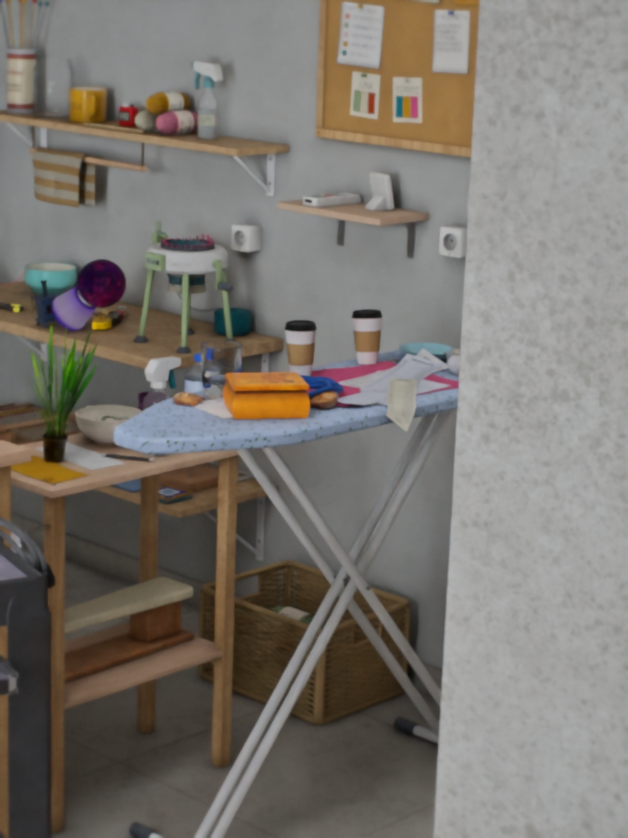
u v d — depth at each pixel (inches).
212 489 191.62
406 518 182.44
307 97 182.72
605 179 42.97
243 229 188.99
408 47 172.58
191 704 179.18
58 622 148.84
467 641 47.94
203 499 188.19
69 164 200.02
